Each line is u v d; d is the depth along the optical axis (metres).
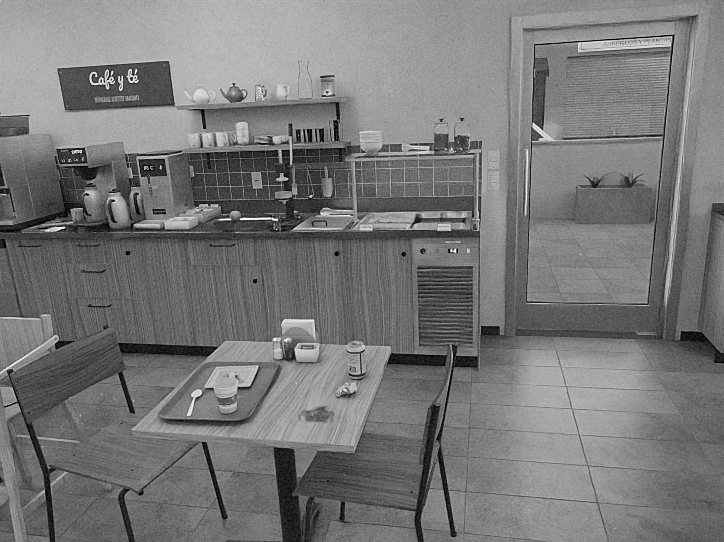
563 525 2.374
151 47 4.180
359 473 2.034
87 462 2.180
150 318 4.102
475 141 3.922
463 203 4.036
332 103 4.039
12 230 4.179
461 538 2.333
